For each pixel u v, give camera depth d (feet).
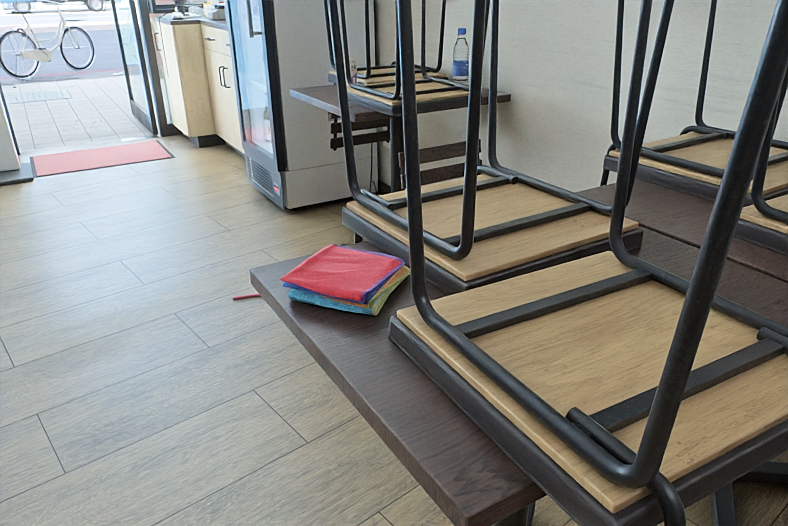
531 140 7.964
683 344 1.361
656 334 2.414
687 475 1.787
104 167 13.691
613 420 1.894
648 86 3.162
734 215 1.195
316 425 5.851
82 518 4.868
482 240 3.265
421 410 2.233
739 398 2.050
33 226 10.529
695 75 5.833
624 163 2.843
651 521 1.731
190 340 7.222
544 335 2.412
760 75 1.072
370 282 2.889
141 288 8.425
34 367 6.746
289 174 10.689
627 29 6.357
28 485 5.187
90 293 8.303
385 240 3.438
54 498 5.056
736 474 1.889
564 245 3.210
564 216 3.547
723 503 4.754
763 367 2.209
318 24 9.982
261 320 7.627
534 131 7.878
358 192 3.785
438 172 7.275
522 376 2.169
